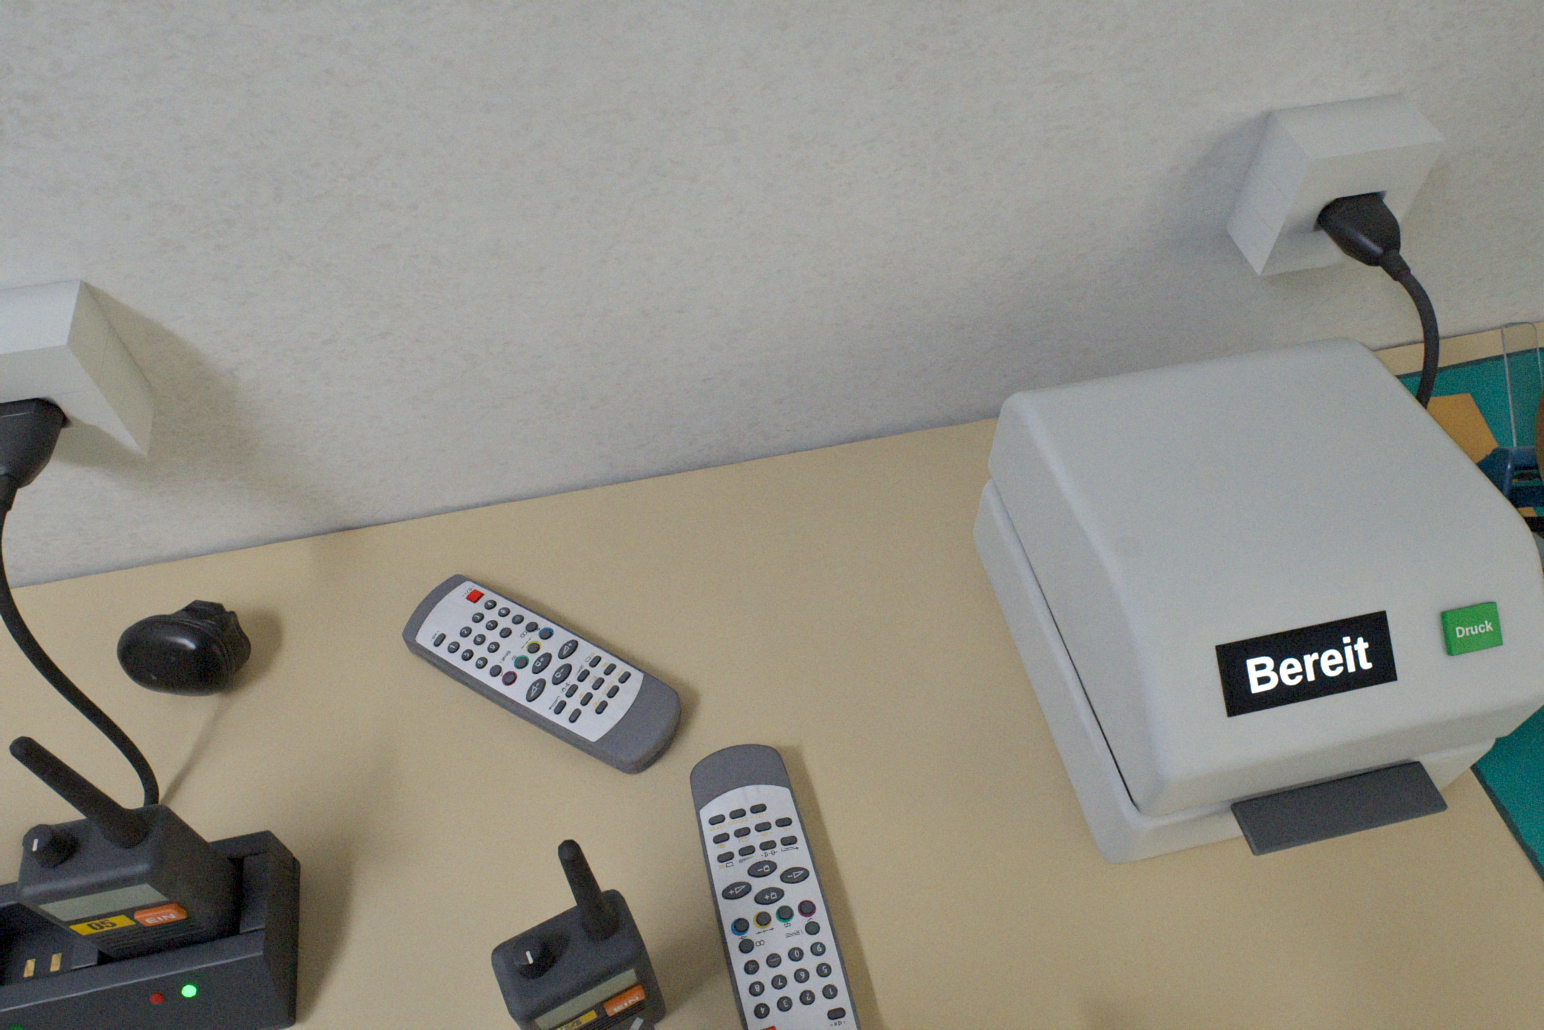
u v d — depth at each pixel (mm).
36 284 531
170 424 617
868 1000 541
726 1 498
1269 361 589
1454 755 552
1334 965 551
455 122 514
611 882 576
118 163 493
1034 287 685
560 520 715
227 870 521
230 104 484
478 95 506
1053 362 745
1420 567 500
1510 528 510
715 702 638
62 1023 502
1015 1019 536
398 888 574
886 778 610
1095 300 706
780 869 558
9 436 513
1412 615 498
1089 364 755
